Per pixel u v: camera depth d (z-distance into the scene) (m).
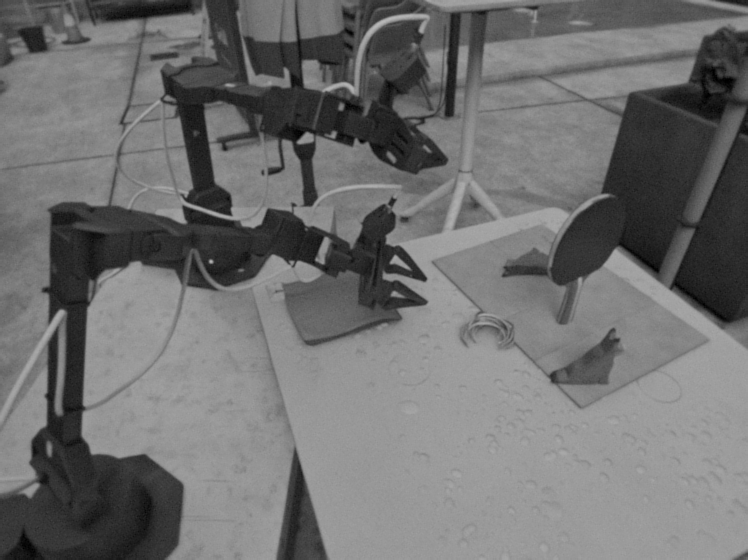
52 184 2.992
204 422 0.775
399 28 3.354
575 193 2.749
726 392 0.742
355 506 0.618
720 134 1.055
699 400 0.732
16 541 0.579
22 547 0.585
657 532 0.582
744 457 0.655
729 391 0.743
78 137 3.590
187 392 0.823
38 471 0.547
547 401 0.739
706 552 0.561
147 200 2.796
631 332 0.842
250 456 0.726
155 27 6.746
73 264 0.463
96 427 0.771
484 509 0.611
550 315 0.881
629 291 0.928
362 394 0.757
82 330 0.499
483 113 3.771
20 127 3.797
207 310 0.987
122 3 7.042
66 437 0.527
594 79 4.410
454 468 0.656
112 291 1.041
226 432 0.760
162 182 2.971
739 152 1.680
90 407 0.552
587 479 0.638
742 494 0.615
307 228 0.731
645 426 0.699
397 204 2.692
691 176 1.877
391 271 0.853
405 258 0.830
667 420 0.706
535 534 0.585
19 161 3.281
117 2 7.017
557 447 0.677
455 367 0.796
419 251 1.055
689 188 1.898
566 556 0.564
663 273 1.291
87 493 0.539
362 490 0.634
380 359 0.814
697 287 1.968
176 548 0.623
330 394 0.759
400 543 0.581
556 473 0.646
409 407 0.735
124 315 0.980
